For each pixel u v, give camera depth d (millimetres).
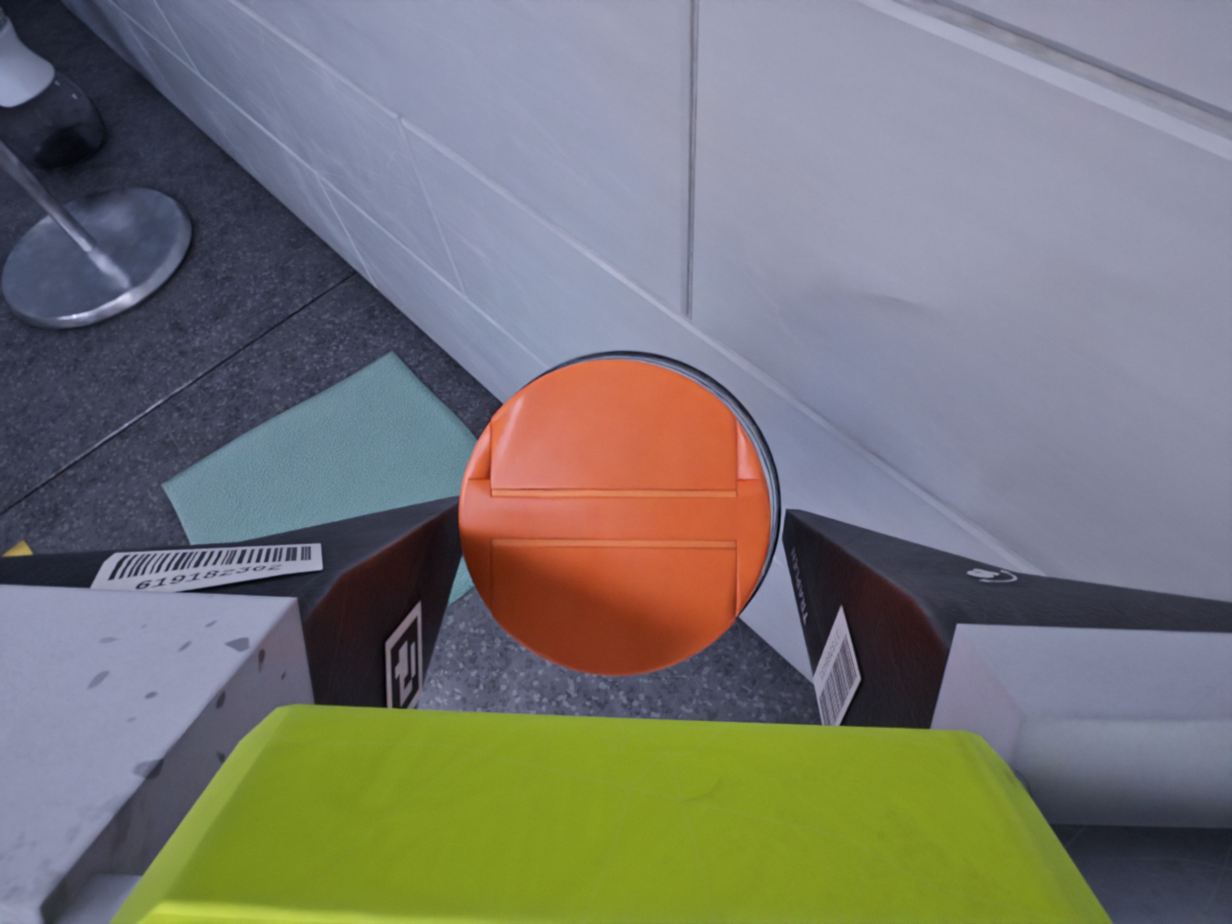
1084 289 106
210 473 435
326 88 298
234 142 531
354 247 464
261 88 374
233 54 371
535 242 244
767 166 138
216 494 427
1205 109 81
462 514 98
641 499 96
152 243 526
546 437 97
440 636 375
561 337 287
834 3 106
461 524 98
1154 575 133
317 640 61
